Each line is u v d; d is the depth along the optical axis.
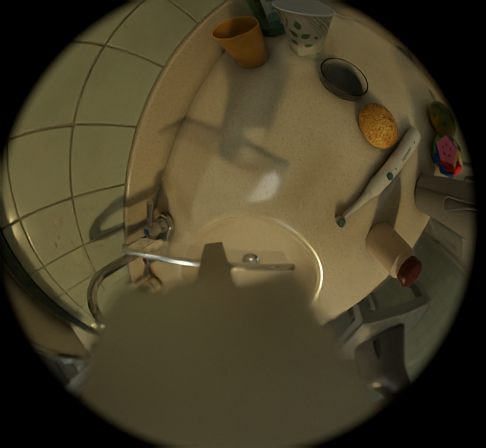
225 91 0.176
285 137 0.174
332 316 0.229
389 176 0.105
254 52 0.102
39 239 0.055
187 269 0.394
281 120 0.166
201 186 0.251
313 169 0.173
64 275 0.115
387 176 0.108
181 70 0.127
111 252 0.248
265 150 0.191
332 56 0.080
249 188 0.219
